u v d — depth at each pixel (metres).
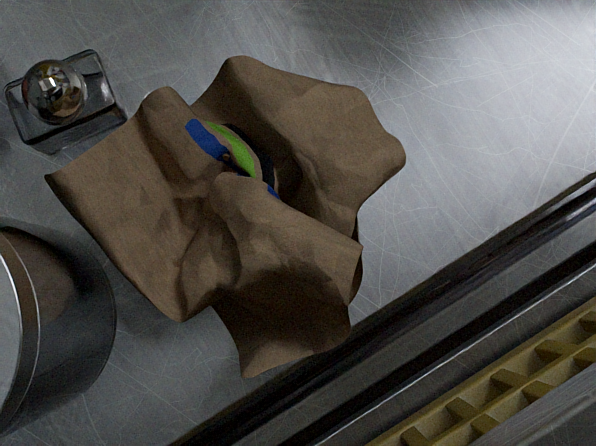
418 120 0.558
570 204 1.231
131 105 0.558
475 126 0.558
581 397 0.232
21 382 0.358
